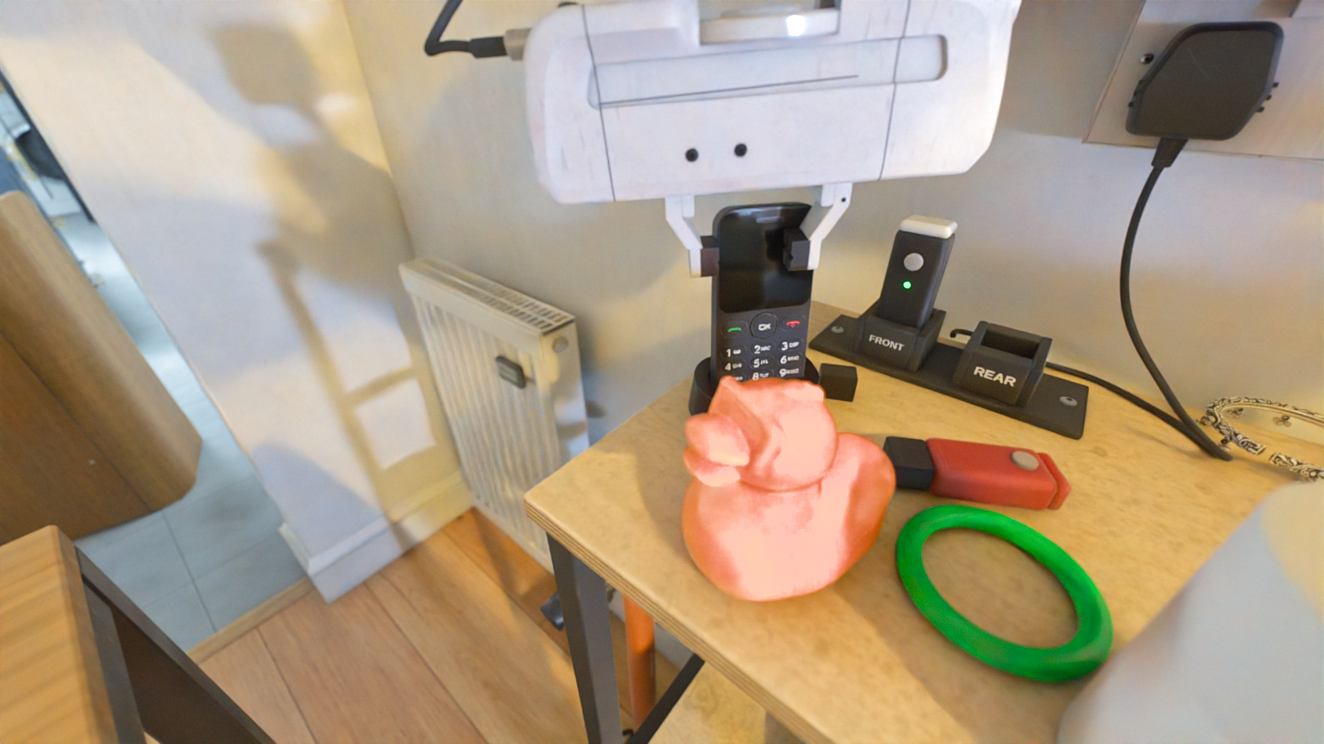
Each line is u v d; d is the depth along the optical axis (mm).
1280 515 108
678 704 504
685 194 221
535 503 246
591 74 194
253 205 790
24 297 1046
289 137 796
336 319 944
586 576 278
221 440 1597
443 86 710
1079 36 290
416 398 1133
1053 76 304
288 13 745
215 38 696
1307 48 223
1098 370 353
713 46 187
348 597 1132
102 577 255
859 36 187
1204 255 295
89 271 2859
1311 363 286
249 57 729
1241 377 307
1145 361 280
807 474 165
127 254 700
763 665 180
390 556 1205
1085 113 302
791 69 195
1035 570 213
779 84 197
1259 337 295
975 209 359
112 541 1265
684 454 183
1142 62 256
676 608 199
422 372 1123
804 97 198
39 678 180
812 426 168
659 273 591
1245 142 246
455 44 197
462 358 841
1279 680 96
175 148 702
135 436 1264
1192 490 252
